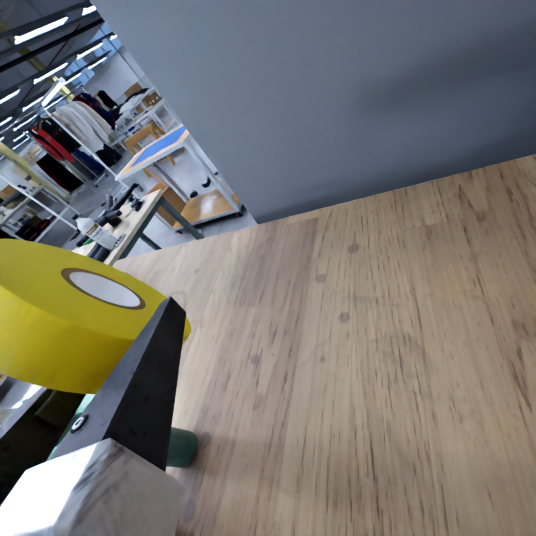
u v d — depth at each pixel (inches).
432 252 8.35
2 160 716.30
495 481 4.97
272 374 8.63
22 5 513.90
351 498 5.85
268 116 13.09
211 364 10.20
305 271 10.62
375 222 10.29
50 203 236.00
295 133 13.50
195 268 15.05
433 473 5.44
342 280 9.45
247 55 11.18
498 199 8.29
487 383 5.85
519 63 9.52
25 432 2.85
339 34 9.97
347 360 7.69
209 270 14.19
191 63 11.91
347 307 8.71
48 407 3.06
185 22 10.73
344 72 10.91
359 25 9.64
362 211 11.01
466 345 6.46
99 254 56.46
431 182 10.07
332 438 6.72
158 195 67.63
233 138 14.51
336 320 8.63
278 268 11.53
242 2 9.84
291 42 10.49
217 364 10.05
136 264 19.65
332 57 10.59
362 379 7.18
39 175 301.05
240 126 13.85
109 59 563.06
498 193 8.41
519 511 4.64
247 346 9.84
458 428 5.66
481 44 9.34
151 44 11.65
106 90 618.40
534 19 8.60
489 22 8.87
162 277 16.39
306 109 12.43
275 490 6.67
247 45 10.90
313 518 5.98
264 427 7.74
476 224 8.17
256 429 7.83
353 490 5.92
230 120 13.70
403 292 8.05
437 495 5.24
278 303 10.33
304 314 9.40
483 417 5.56
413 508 5.29
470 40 9.32
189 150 69.71
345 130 12.82
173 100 13.50
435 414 5.98
